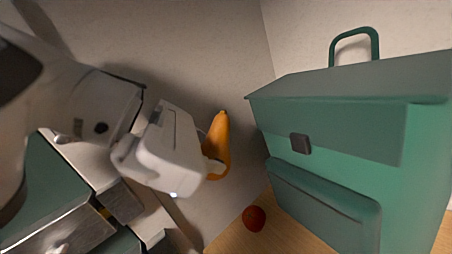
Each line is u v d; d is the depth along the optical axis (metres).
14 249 0.216
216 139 0.255
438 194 0.171
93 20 0.252
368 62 0.241
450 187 0.174
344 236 0.245
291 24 0.387
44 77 0.135
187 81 0.349
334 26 0.325
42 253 0.232
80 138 0.172
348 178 0.227
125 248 0.334
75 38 0.244
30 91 0.119
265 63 0.467
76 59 0.248
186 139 0.210
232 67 0.407
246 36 0.416
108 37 0.265
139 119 0.309
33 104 0.130
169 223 0.360
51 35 0.230
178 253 0.359
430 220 0.190
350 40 0.316
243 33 0.409
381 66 0.208
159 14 0.300
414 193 0.175
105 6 0.257
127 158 0.140
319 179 0.258
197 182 0.159
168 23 0.311
